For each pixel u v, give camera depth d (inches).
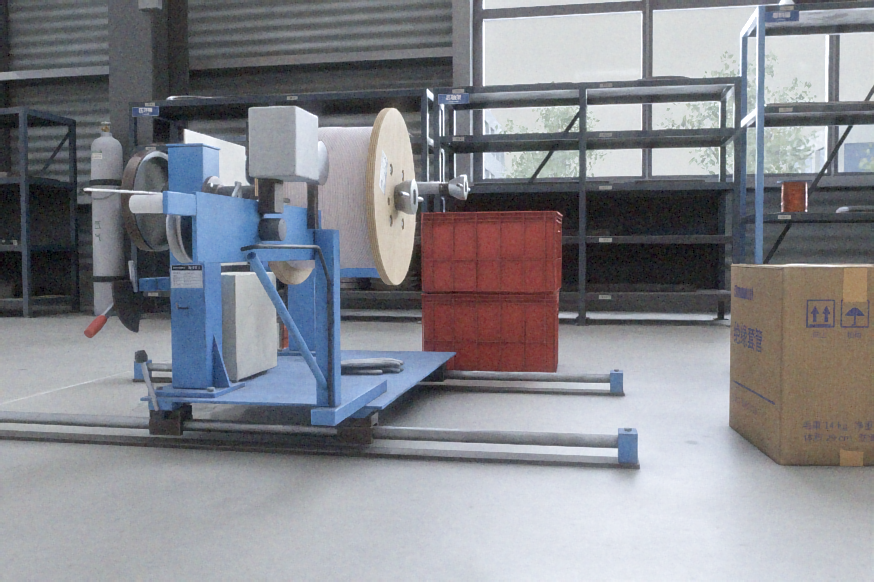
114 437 77.48
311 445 74.21
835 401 67.24
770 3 238.87
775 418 68.83
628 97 215.03
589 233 206.63
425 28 258.92
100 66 273.16
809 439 67.57
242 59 263.66
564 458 69.21
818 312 67.01
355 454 71.61
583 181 197.23
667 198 216.36
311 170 53.11
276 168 50.60
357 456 71.58
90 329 69.56
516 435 69.58
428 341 119.44
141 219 76.00
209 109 230.58
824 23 202.06
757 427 73.73
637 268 218.67
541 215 115.36
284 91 269.40
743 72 209.94
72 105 284.36
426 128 203.74
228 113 236.69
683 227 203.43
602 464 67.66
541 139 198.65
